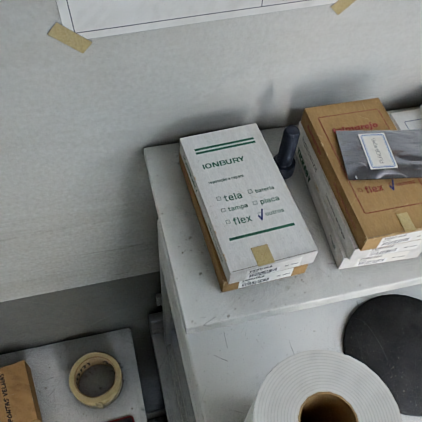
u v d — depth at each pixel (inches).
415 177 22.04
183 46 21.72
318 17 22.19
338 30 23.05
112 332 44.17
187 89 23.76
